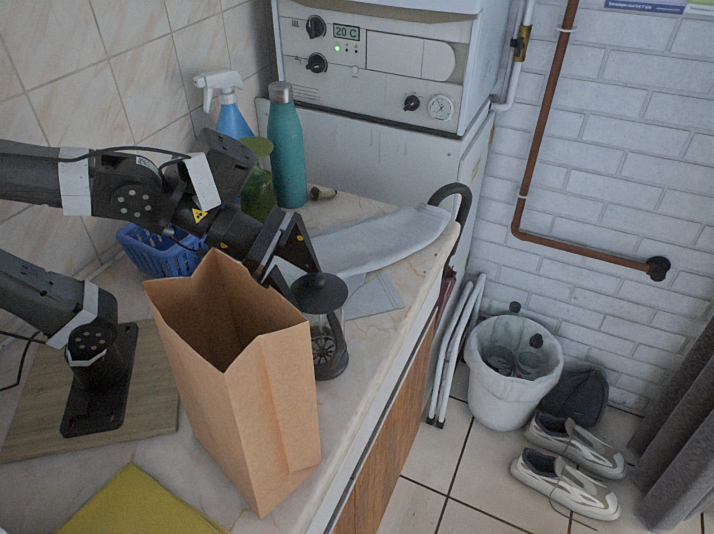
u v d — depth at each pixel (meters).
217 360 0.643
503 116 1.315
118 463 0.654
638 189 1.284
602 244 1.414
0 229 0.746
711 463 1.200
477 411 1.688
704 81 1.093
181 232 0.996
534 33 1.175
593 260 1.458
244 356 0.445
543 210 1.435
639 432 1.567
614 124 1.217
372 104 1.110
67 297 0.618
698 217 1.266
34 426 0.681
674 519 1.383
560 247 1.428
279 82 0.950
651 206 1.295
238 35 1.105
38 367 0.753
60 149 0.537
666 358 1.553
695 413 1.285
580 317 1.596
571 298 1.569
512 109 1.295
